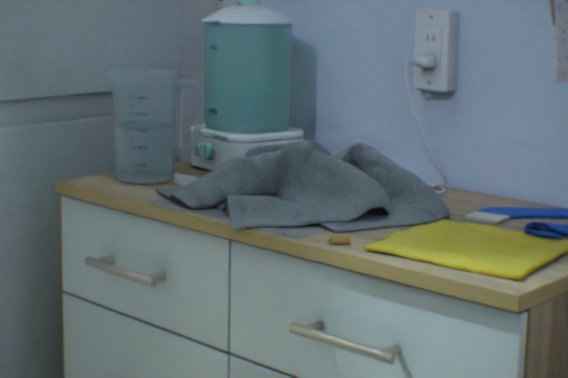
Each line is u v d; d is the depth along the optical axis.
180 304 1.599
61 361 1.975
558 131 1.678
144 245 1.645
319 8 2.000
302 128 2.057
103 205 1.693
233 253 1.509
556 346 1.267
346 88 1.973
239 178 1.593
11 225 1.860
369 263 1.327
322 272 1.396
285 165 1.629
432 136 1.850
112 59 1.987
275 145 1.684
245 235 1.475
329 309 1.394
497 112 1.754
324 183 1.582
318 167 1.598
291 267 1.434
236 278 1.510
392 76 1.897
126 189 1.724
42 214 1.908
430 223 1.503
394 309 1.319
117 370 1.725
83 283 1.767
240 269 1.502
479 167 1.789
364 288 1.350
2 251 1.851
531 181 1.721
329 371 1.403
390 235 1.417
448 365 1.270
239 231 1.482
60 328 1.965
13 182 1.853
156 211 1.602
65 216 1.786
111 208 1.696
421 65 1.770
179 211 1.570
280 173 1.625
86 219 1.745
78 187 1.736
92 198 1.711
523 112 1.720
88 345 1.775
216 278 1.538
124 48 2.006
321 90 2.015
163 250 1.615
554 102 1.679
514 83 1.726
